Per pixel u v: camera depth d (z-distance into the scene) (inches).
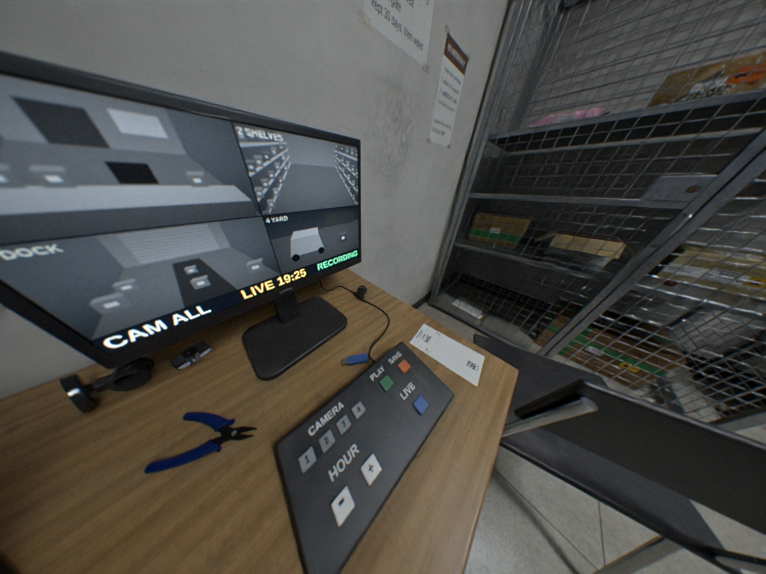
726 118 24.36
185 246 8.00
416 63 20.89
